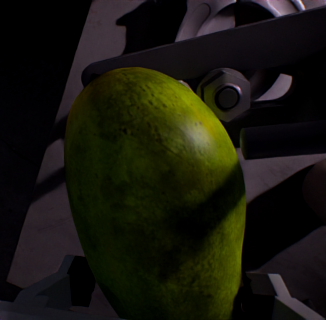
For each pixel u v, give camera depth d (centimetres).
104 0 38.4
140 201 11.4
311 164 39.1
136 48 39.3
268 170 40.4
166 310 12.6
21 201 149.8
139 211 11.5
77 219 13.4
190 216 11.5
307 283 44.0
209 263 12.1
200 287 12.3
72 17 120.1
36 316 11.3
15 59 129.5
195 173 11.5
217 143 12.0
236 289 13.5
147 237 11.6
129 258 12.0
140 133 11.4
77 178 12.7
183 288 12.2
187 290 12.2
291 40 14.7
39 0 107.3
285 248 43.1
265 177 40.8
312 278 43.6
